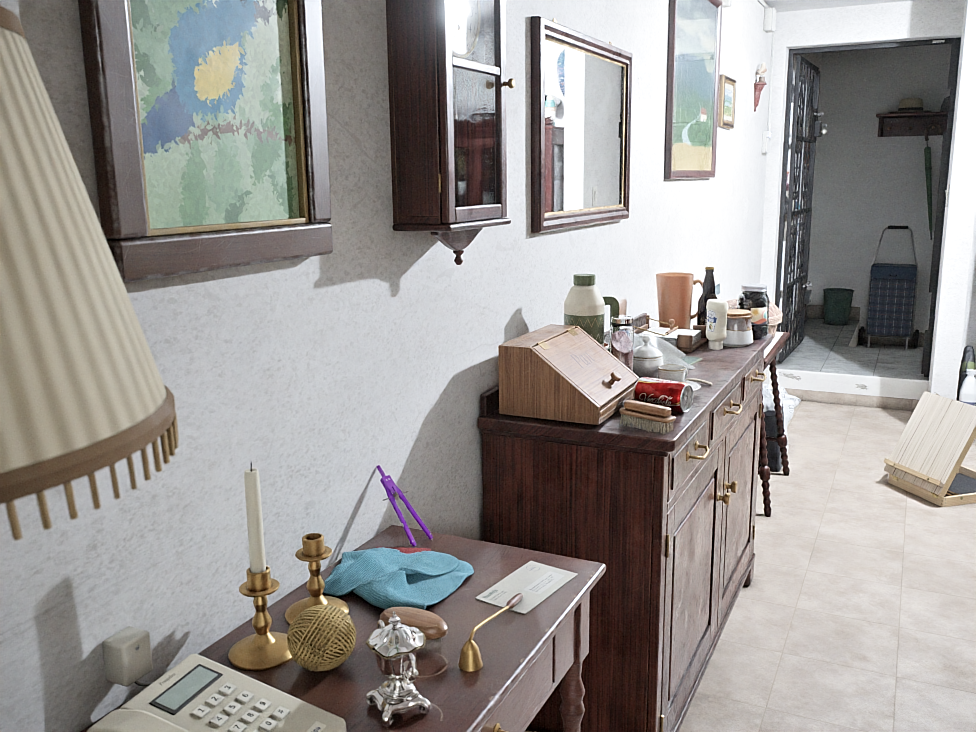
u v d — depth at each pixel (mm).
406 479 1715
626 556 1861
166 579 1166
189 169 1128
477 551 1523
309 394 1414
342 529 1529
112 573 1084
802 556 3241
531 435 1898
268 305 1307
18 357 464
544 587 1382
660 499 1803
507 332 2089
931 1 4760
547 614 1301
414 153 1549
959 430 3714
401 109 1543
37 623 994
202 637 1237
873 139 6946
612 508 1854
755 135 4871
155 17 1060
